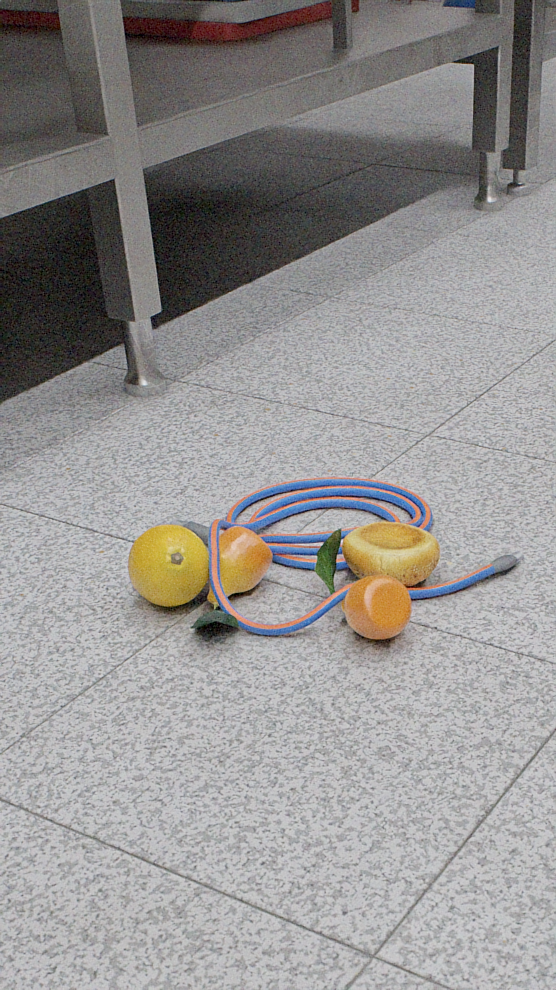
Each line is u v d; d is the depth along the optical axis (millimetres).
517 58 1716
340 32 1419
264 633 892
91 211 1155
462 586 934
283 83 1279
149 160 1149
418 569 913
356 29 1540
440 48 1511
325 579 915
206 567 904
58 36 1555
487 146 1716
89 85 1080
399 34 1501
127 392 1262
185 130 1177
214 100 1210
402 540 928
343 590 893
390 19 1598
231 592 925
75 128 1124
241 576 919
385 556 907
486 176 1746
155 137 1146
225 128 1224
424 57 1488
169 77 1313
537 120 1778
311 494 1060
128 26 1550
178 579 887
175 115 1161
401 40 1465
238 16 1478
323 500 1046
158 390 1260
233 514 1031
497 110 1682
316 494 1061
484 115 1694
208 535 922
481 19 1579
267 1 1507
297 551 967
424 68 1495
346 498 1046
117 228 1151
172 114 1162
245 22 1494
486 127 1702
